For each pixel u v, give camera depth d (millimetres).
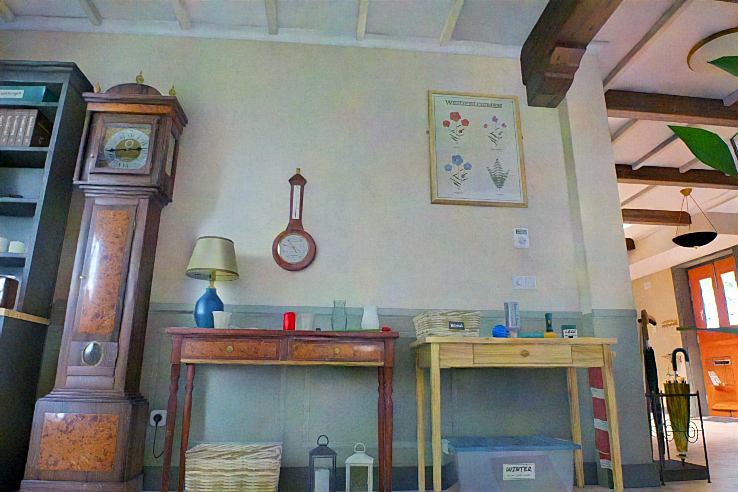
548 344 2393
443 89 3251
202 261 2472
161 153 2650
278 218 2899
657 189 5823
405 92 3216
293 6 3005
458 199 3029
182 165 2930
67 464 2195
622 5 2949
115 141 2725
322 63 3215
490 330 2840
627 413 2666
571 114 3158
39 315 2515
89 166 2620
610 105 3782
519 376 2784
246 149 2998
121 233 2536
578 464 2605
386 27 3186
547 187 3129
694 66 3393
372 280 2853
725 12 2967
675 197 6070
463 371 2761
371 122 3131
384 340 2409
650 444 2631
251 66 3158
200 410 2570
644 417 2668
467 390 2735
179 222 2834
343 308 2776
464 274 2917
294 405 2624
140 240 2552
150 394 2561
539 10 3013
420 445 2554
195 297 2727
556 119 3276
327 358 2355
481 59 3348
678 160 5043
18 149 2589
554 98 3180
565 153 3184
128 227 2553
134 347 2470
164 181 2694
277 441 2567
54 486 2159
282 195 2940
